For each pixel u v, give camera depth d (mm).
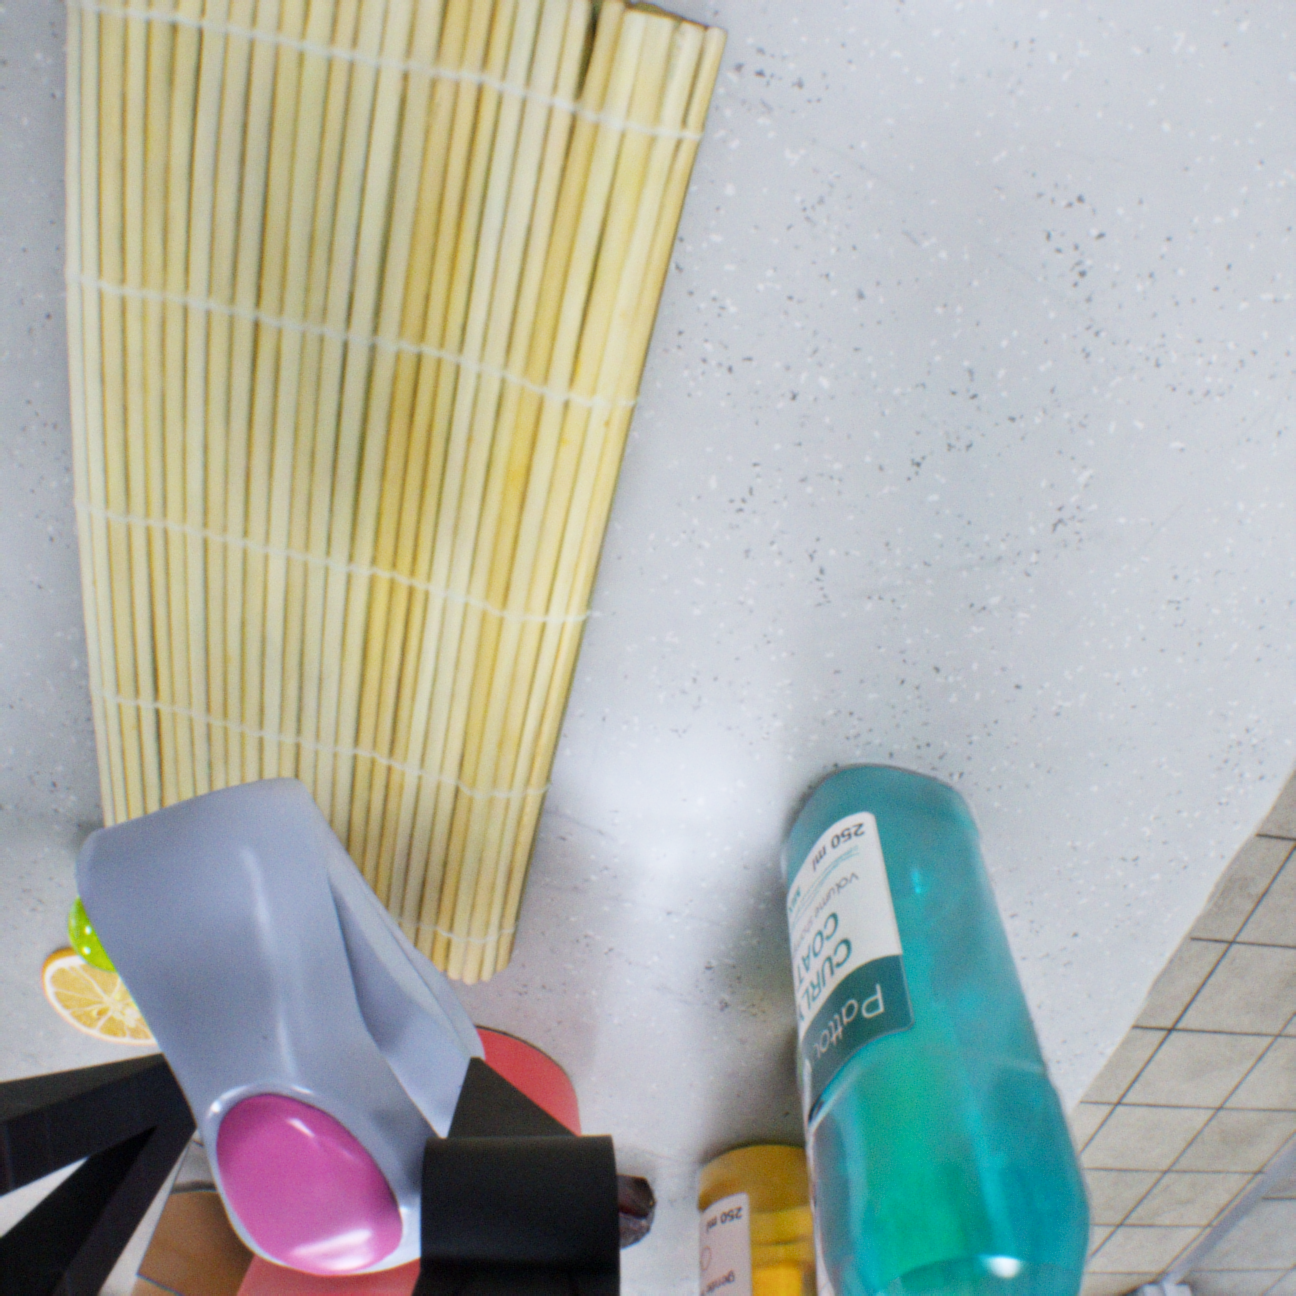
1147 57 172
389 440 212
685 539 229
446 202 185
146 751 253
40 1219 132
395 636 235
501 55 170
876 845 232
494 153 179
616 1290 90
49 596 241
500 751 249
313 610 232
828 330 203
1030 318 200
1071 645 240
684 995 309
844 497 222
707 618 239
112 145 175
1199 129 178
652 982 306
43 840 285
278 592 230
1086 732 253
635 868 281
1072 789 263
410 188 183
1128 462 215
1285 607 232
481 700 240
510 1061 310
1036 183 186
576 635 235
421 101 175
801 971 232
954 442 214
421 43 169
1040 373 206
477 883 271
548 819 273
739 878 282
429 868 270
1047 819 269
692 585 235
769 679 247
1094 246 191
